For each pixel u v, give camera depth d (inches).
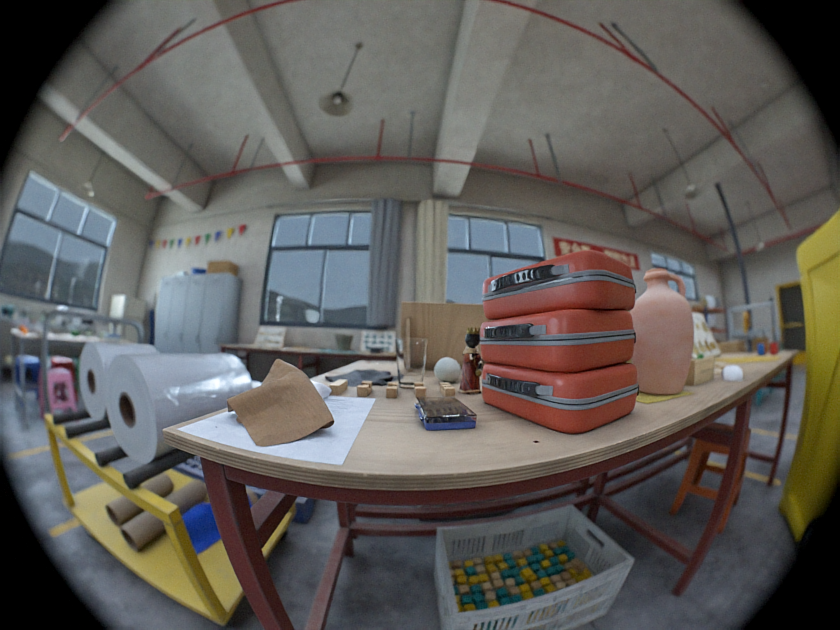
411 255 139.02
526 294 14.48
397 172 144.88
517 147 124.64
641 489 36.33
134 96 39.75
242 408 9.78
